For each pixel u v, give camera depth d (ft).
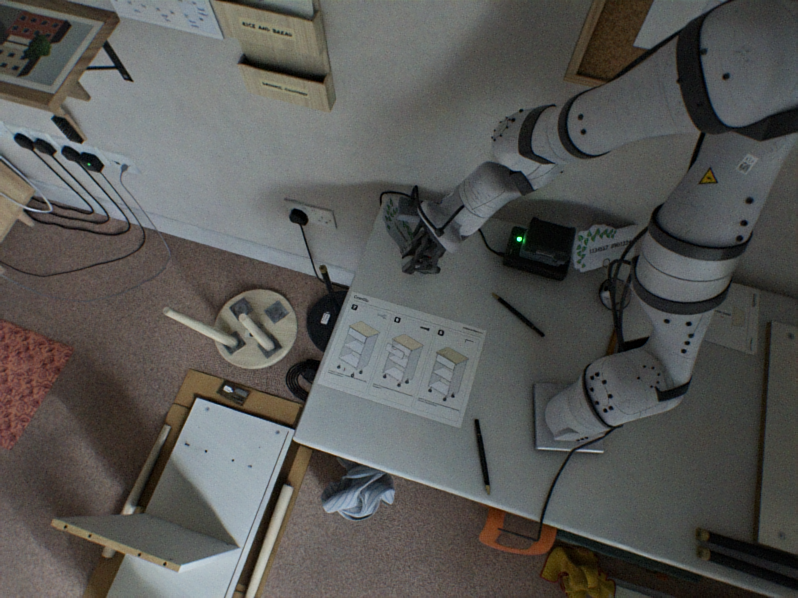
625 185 3.114
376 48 2.735
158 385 5.648
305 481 5.283
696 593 4.901
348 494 4.793
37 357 5.737
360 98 3.130
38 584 4.944
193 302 6.002
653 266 1.705
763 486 2.970
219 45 3.079
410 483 5.273
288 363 5.734
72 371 5.708
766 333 3.357
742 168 1.461
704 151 1.567
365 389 3.234
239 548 4.939
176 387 5.640
